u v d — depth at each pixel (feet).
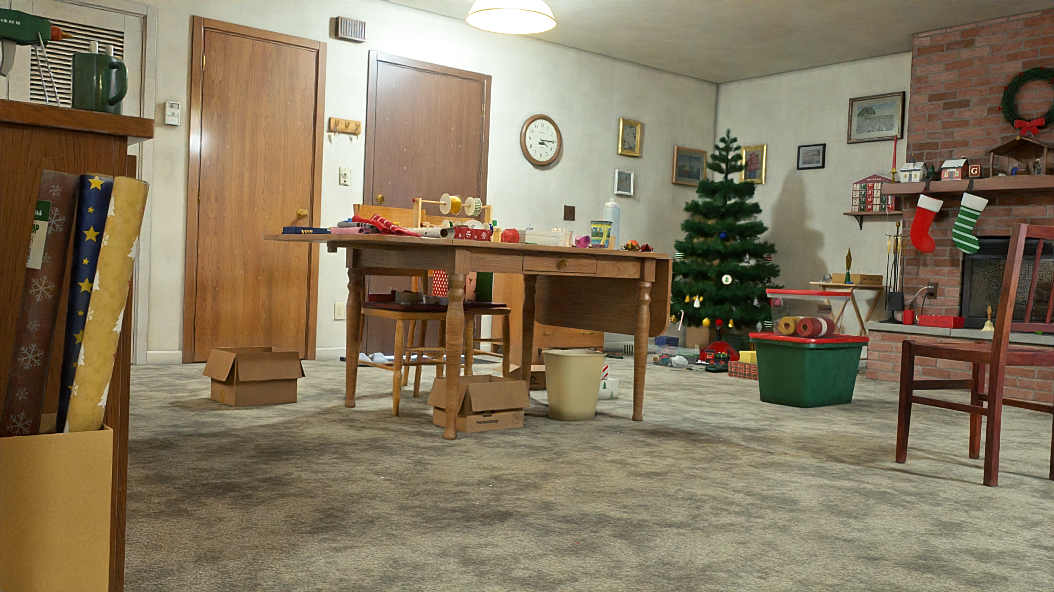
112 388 4.401
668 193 26.075
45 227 3.852
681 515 8.153
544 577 6.339
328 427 11.679
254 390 13.170
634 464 10.246
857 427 13.603
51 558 3.695
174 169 17.504
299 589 5.891
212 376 13.217
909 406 10.938
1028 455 11.894
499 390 11.994
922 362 19.703
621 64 24.663
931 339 19.554
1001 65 19.313
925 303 20.555
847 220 23.671
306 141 19.149
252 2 18.277
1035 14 18.787
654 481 9.453
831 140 24.081
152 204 17.287
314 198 19.283
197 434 10.851
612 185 24.693
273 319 18.905
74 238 3.973
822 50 22.689
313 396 14.273
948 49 20.221
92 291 3.876
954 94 20.101
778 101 25.430
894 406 16.132
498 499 8.430
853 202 23.230
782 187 25.281
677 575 6.508
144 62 17.062
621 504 8.448
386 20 20.168
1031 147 18.727
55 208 3.867
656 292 13.421
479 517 7.789
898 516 8.454
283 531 7.134
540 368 16.389
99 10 16.535
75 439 3.728
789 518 8.212
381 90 20.183
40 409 3.909
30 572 3.650
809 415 14.608
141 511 7.513
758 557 7.022
